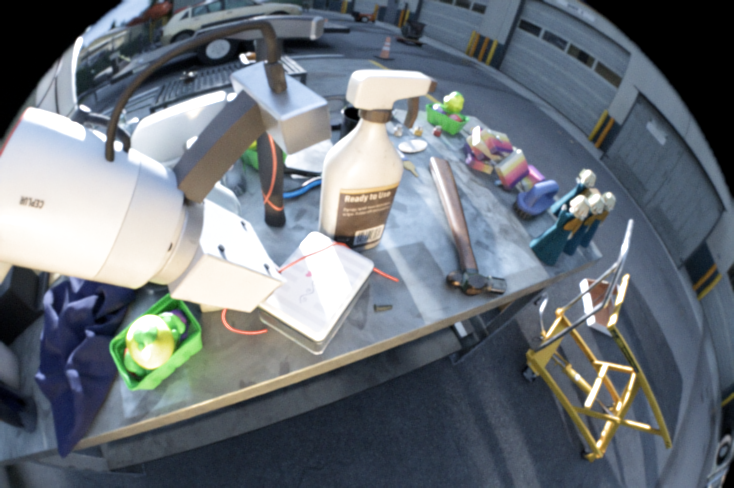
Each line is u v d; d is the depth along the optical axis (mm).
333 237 391
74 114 62
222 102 153
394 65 3374
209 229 180
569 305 1310
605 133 3544
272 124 117
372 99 229
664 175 2240
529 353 1251
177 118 148
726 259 1445
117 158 93
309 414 1159
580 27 1910
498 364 1370
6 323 233
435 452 1155
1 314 211
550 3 1827
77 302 291
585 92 3599
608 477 1156
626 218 2621
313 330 321
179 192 136
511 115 3152
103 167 85
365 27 5938
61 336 266
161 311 317
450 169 535
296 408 900
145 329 232
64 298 325
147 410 299
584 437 1136
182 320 303
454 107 619
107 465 690
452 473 1123
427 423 1205
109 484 858
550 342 1112
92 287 332
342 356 368
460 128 664
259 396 898
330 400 926
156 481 928
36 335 294
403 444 1156
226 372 337
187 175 131
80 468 528
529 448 1203
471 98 3118
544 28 3054
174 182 133
